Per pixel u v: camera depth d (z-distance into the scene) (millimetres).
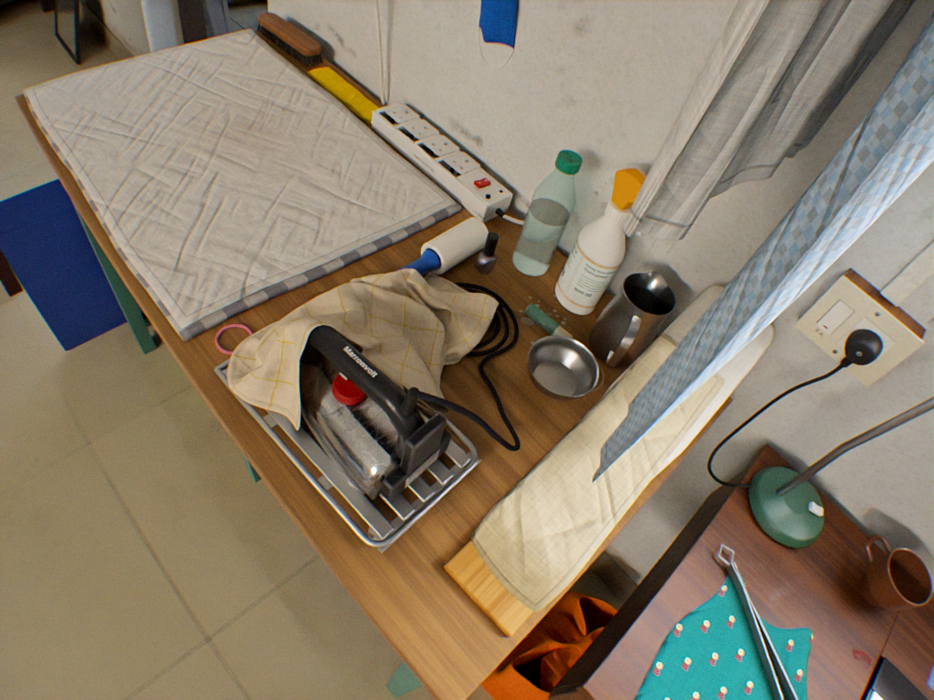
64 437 1300
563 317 828
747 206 669
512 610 556
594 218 855
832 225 206
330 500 572
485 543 466
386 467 553
